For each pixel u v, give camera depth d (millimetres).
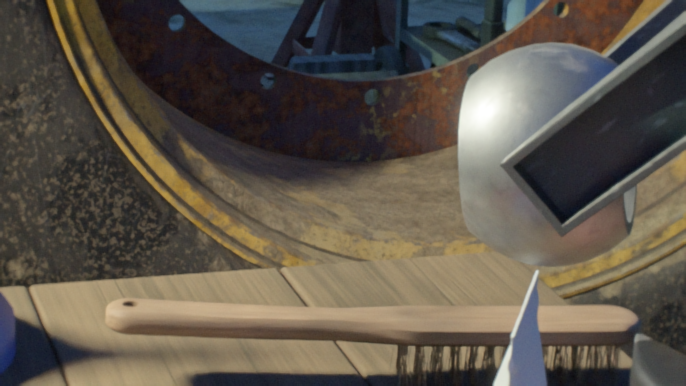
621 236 510
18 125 1976
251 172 2340
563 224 483
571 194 486
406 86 2638
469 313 970
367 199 2441
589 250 508
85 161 2017
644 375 907
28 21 1954
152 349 1002
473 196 505
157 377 967
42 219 2010
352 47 4716
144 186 2065
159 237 2072
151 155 2077
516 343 596
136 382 960
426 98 2653
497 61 514
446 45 4327
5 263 2006
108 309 945
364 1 4686
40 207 2006
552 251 506
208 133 2455
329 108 2611
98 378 963
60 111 1993
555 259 511
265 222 2206
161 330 942
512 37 2665
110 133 2045
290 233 2221
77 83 2012
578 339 963
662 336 2313
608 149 477
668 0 553
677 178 2369
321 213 2301
